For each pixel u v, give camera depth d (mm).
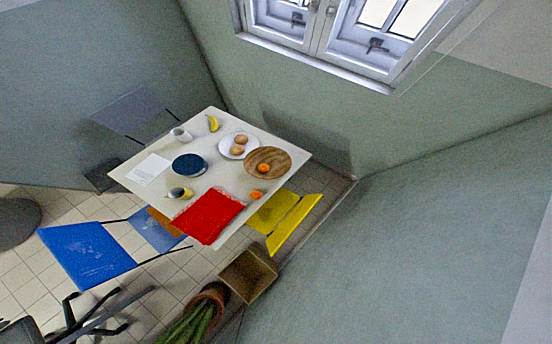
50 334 1112
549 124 438
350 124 968
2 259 1308
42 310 1178
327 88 836
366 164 1244
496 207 373
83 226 788
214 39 977
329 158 1492
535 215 307
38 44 672
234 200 779
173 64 1090
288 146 930
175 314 1175
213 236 713
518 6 363
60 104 847
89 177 1173
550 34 371
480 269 306
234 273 1202
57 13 652
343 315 460
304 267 914
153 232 995
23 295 1213
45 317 1162
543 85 441
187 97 1349
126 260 767
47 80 759
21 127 809
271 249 662
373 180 1187
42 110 818
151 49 948
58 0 633
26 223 1348
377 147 1013
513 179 395
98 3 703
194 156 819
